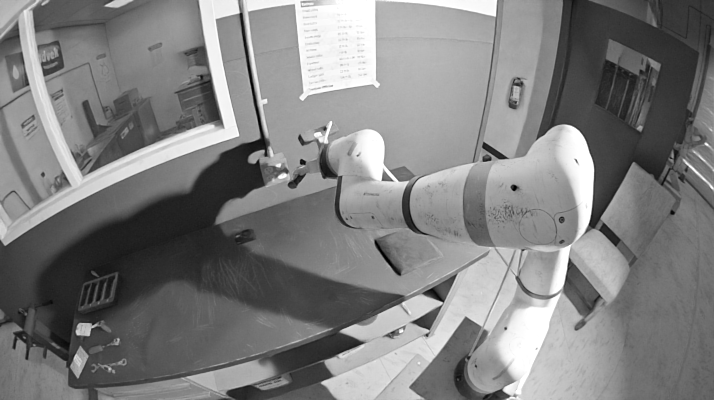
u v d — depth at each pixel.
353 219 0.567
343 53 0.882
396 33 0.907
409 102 1.139
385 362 1.391
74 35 1.549
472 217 0.318
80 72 1.897
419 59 1.021
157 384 0.625
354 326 1.098
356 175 0.588
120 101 2.892
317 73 0.891
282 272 0.867
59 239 0.660
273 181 1.024
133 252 0.927
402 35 0.922
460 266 0.856
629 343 1.058
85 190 0.660
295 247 0.951
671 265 1.409
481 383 0.470
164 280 0.815
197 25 3.182
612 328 1.218
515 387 0.486
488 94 1.299
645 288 1.357
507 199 0.275
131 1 2.089
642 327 1.098
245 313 0.742
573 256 1.337
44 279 0.661
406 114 1.173
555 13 1.551
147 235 0.926
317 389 1.265
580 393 0.952
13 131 0.763
